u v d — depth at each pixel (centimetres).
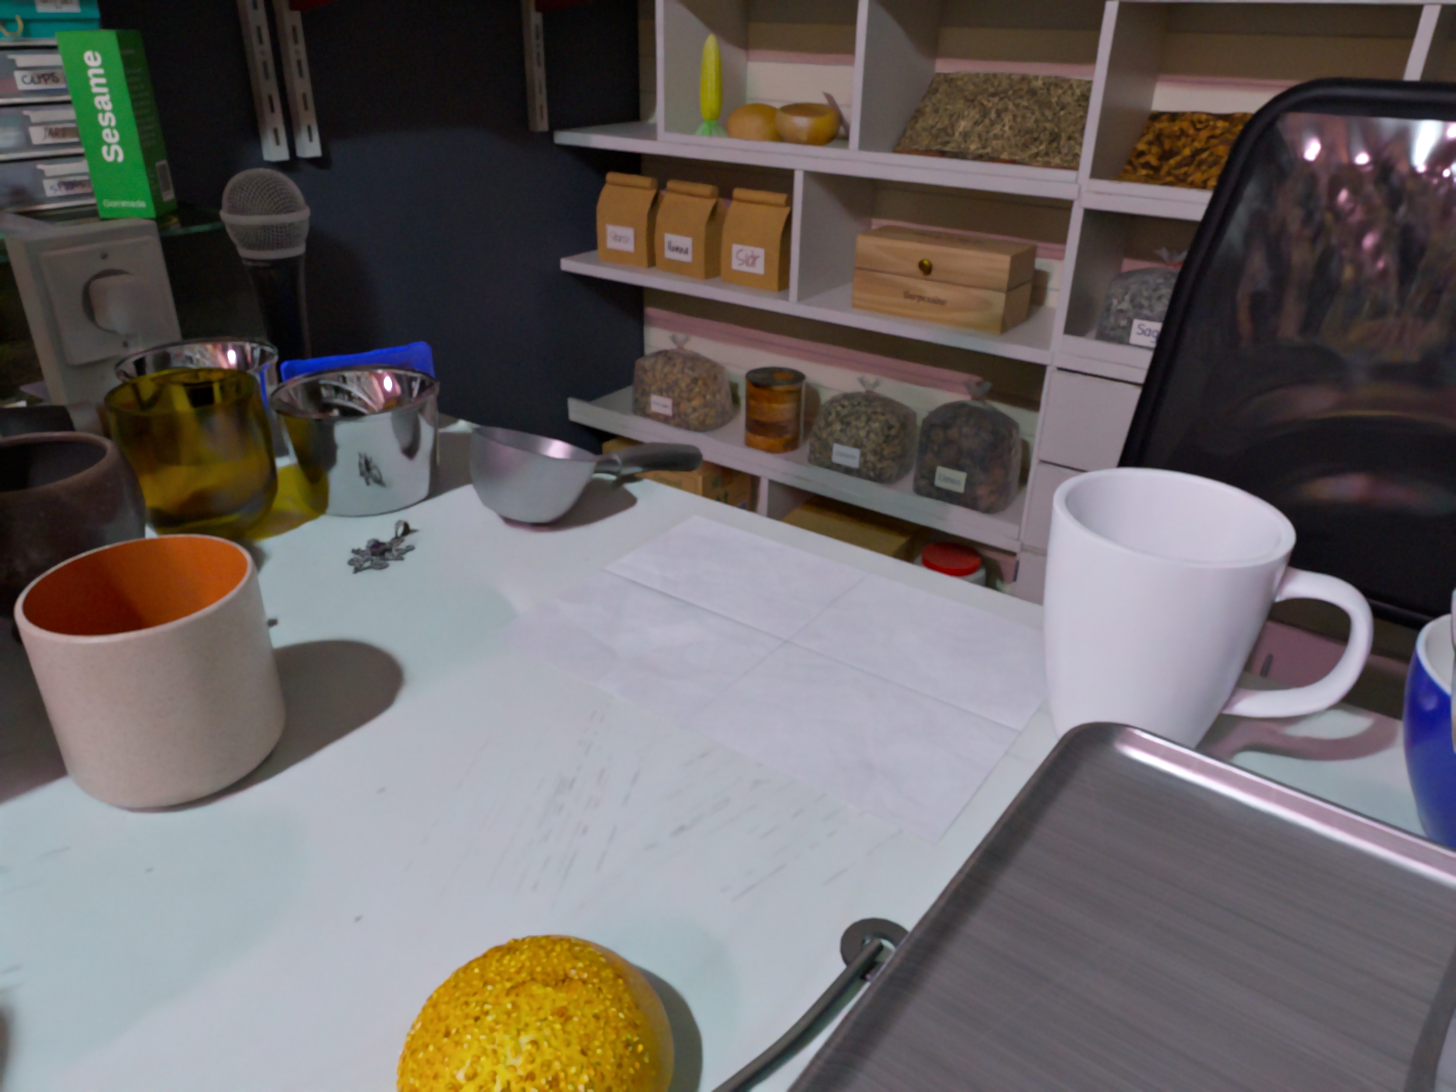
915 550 226.1
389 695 46.3
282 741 43.3
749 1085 29.4
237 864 37.1
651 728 44.4
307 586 54.8
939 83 196.4
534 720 44.8
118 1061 30.2
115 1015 31.5
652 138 210.5
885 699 46.3
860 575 56.4
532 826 39.0
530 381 237.5
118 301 74.3
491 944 34.1
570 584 55.3
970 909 20.8
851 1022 17.7
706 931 34.7
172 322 80.8
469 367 221.4
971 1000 19.0
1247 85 169.5
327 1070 30.0
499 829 38.8
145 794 38.3
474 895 36.0
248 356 72.1
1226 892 21.4
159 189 127.9
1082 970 19.6
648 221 222.0
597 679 47.4
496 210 215.6
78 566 40.5
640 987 29.7
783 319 238.7
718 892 36.2
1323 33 161.1
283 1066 30.1
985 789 41.2
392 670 48.0
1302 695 39.7
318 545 58.9
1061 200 193.1
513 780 41.3
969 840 38.7
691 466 70.7
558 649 49.6
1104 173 167.5
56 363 75.7
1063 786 24.2
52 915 34.9
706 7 205.4
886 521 227.4
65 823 38.8
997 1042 18.2
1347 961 19.8
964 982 19.3
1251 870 21.9
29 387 81.1
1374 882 21.7
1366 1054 18.1
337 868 37.0
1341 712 46.1
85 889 36.0
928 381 222.6
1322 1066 17.9
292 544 59.0
